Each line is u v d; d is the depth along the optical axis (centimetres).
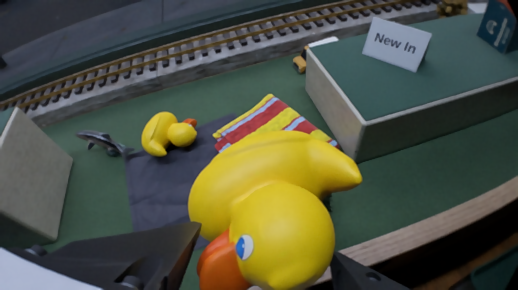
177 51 59.8
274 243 8.5
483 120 40.3
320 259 8.7
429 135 38.8
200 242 35.4
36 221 35.0
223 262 9.3
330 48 42.8
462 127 39.9
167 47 61.3
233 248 9.4
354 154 37.5
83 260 6.1
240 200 12.1
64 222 40.5
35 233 34.8
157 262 7.2
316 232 8.8
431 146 39.5
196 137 48.1
